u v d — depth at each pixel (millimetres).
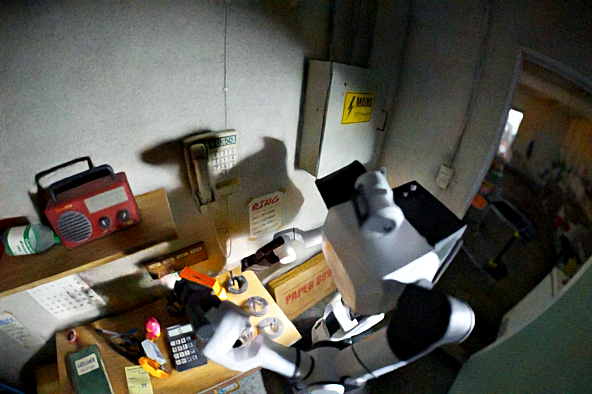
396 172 1284
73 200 304
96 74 322
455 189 982
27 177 273
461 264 1947
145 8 314
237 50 520
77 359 376
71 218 305
